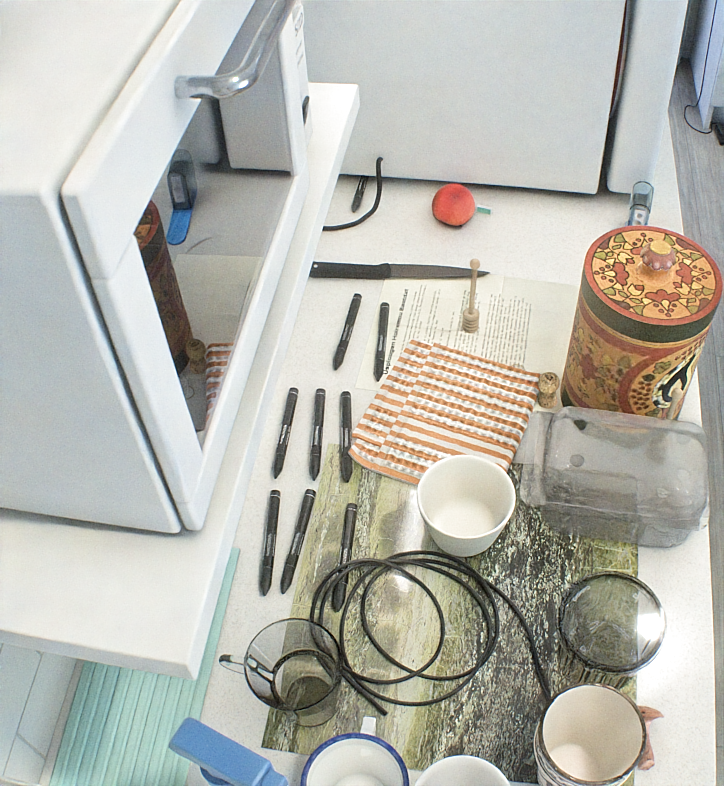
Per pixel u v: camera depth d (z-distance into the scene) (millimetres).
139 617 448
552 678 828
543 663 837
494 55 1087
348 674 837
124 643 439
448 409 1017
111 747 789
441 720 806
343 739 716
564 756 773
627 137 1148
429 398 1027
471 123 1172
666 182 1274
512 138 1180
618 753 720
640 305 851
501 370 1049
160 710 812
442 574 900
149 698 819
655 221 1221
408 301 1135
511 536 924
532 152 1193
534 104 1134
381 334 1086
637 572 893
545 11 1028
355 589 888
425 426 1004
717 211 2595
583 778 760
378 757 727
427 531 931
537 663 833
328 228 1218
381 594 888
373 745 720
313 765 708
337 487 968
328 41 1105
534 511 942
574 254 1182
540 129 1162
